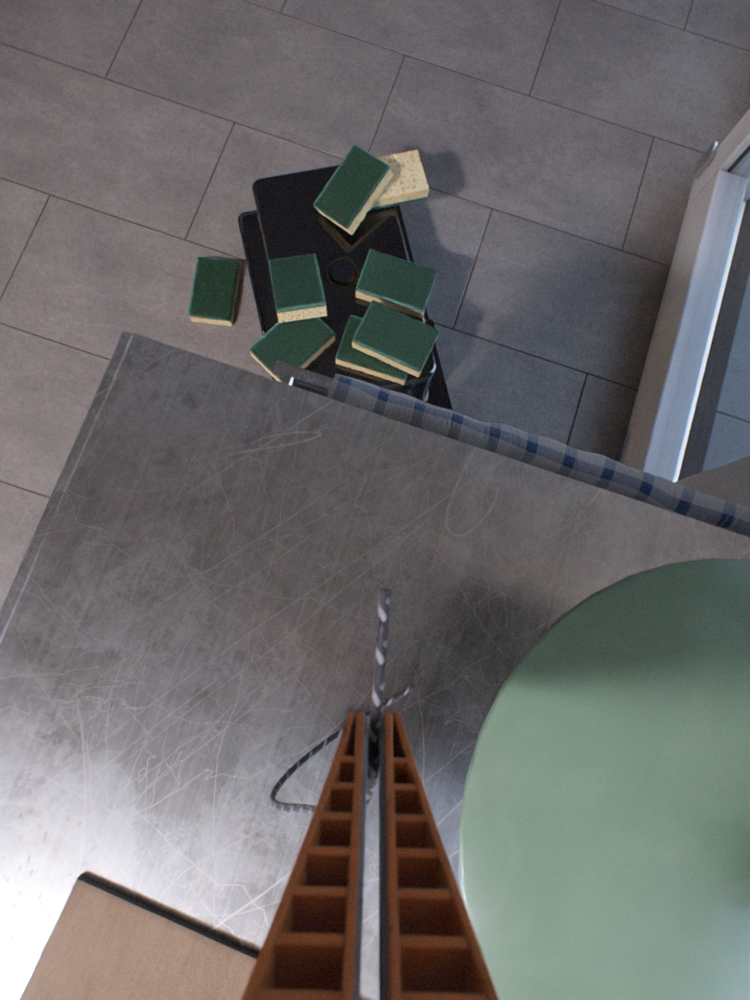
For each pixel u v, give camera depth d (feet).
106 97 4.633
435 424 1.575
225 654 1.133
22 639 1.119
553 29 4.948
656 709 0.616
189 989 1.025
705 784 0.593
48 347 4.281
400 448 1.217
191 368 1.222
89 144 4.560
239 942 1.054
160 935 1.036
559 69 4.888
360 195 3.782
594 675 0.629
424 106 4.768
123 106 4.628
